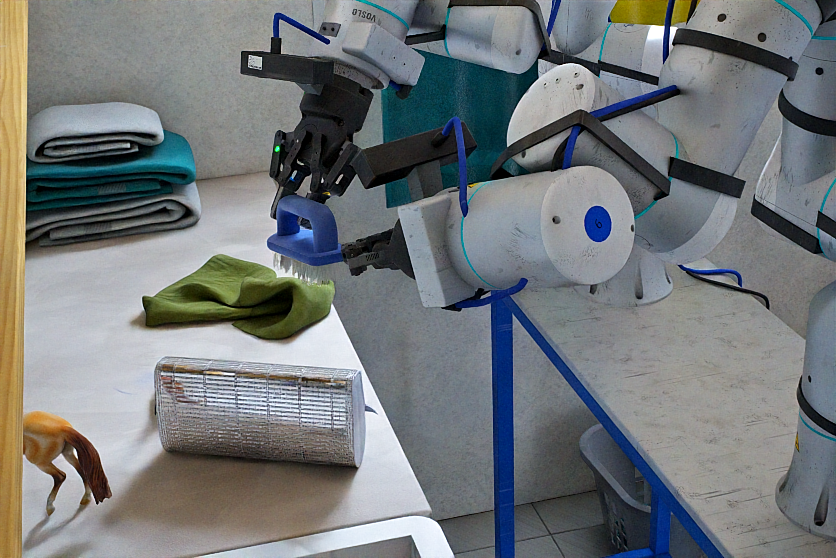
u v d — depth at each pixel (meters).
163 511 1.525
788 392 1.787
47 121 2.245
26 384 1.811
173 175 2.257
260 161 2.539
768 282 2.979
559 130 1.081
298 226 1.490
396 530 1.475
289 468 1.597
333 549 1.448
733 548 1.482
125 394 1.776
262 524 1.495
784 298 3.009
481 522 2.992
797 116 1.367
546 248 1.048
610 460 2.900
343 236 2.651
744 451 1.660
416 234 1.157
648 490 2.955
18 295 1.046
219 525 1.496
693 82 1.153
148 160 2.244
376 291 2.722
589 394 1.839
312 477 1.578
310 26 2.457
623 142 1.099
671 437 1.696
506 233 1.083
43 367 1.854
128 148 2.243
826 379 1.439
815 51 1.322
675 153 1.144
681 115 1.169
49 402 1.764
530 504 3.048
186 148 2.381
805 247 1.417
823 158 1.383
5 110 1.489
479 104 2.408
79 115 2.280
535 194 1.063
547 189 1.054
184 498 1.548
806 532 1.504
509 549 2.427
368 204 2.637
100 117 2.275
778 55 1.150
